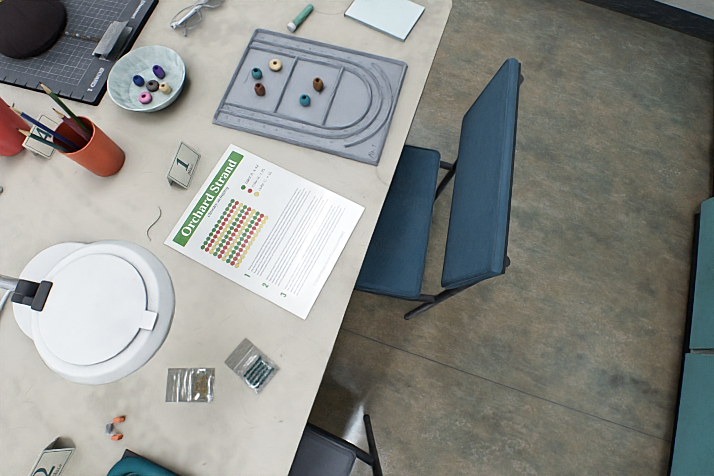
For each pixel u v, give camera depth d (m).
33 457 0.522
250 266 0.602
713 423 1.011
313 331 0.577
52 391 0.548
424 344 1.285
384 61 0.713
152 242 0.615
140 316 0.315
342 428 1.210
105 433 0.524
